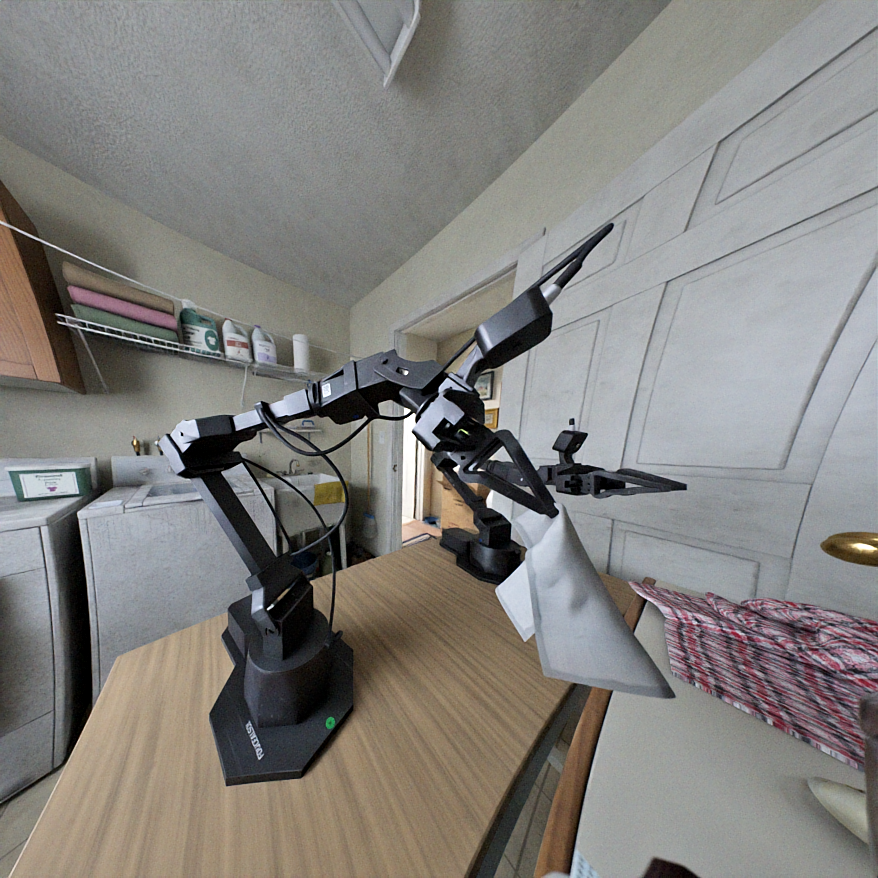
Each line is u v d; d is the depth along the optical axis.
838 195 0.672
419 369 0.247
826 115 0.698
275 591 0.366
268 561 0.393
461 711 0.367
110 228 1.473
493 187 1.335
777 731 0.283
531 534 0.197
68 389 1.319
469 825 0.279
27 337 1.137
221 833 0.278
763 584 0.734
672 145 0.853
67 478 1.144
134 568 1.039
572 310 1.020
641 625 0.389
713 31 0.924
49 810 0.313
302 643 0.375
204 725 0.358
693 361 0.786
